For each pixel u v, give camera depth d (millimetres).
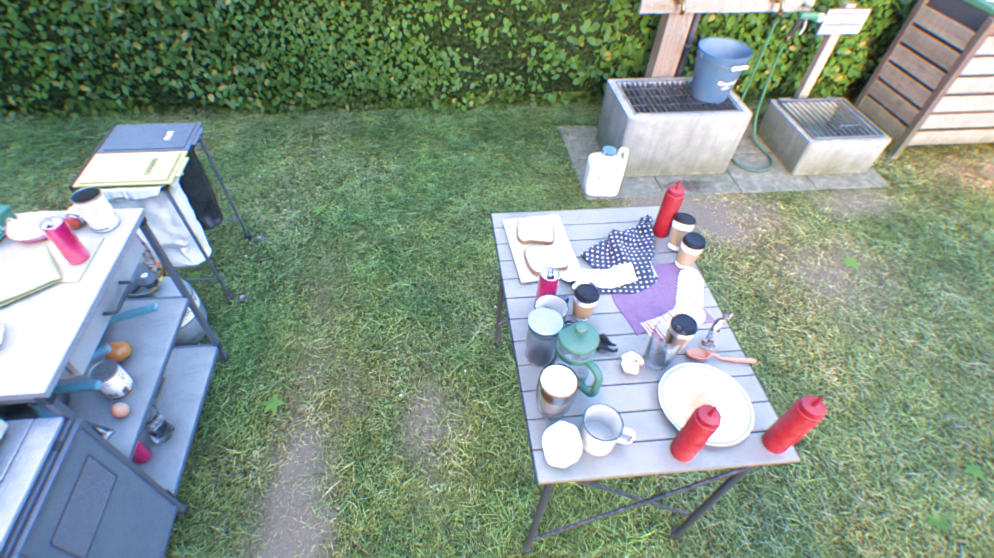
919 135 3089
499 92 3422
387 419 1943
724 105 2851
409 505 1716
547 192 2908
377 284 2407
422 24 3006
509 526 1681
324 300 2334
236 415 1941
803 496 1779
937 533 1706
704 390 1253
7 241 1417
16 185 2851
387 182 2940
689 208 2835
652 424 1193
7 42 2880
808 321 2300
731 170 3083
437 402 1978
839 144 2906
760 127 3322
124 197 1858
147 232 1563
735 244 2595
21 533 1041
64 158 3013
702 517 1721
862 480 1822
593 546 1653
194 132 2059
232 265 2459
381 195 2819
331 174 2965
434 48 3111
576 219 1684
